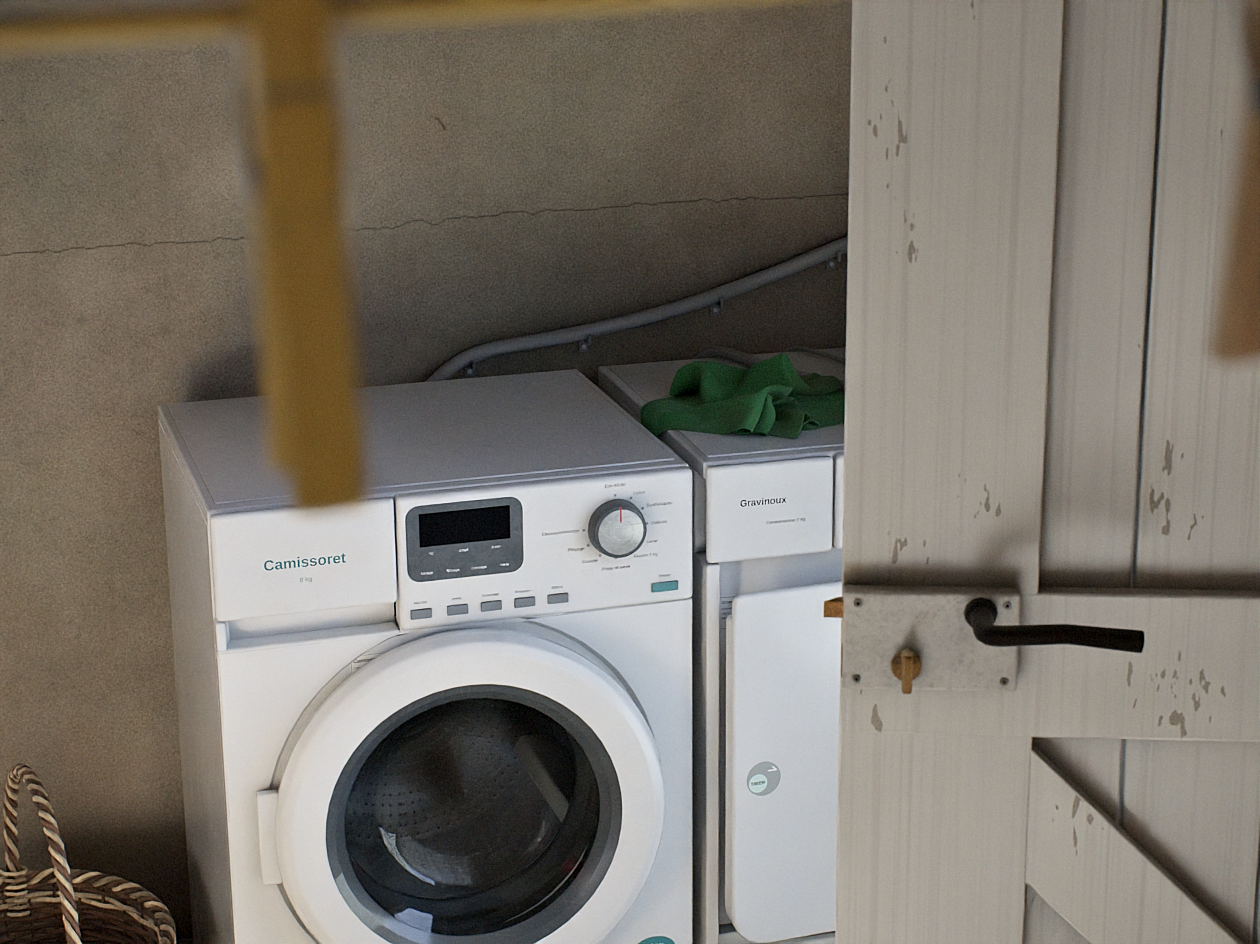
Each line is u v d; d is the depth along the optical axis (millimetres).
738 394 3245
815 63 3493
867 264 1791
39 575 3393
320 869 2933
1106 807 1923
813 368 3424
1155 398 1823
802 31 3474
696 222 3511
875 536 1852
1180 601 1848
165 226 3305
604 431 3124
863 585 1859
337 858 2942
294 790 2895
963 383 1812
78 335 3314
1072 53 1754
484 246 3435
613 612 3001
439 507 2889
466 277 3441
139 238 3300
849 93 3520
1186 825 1922
